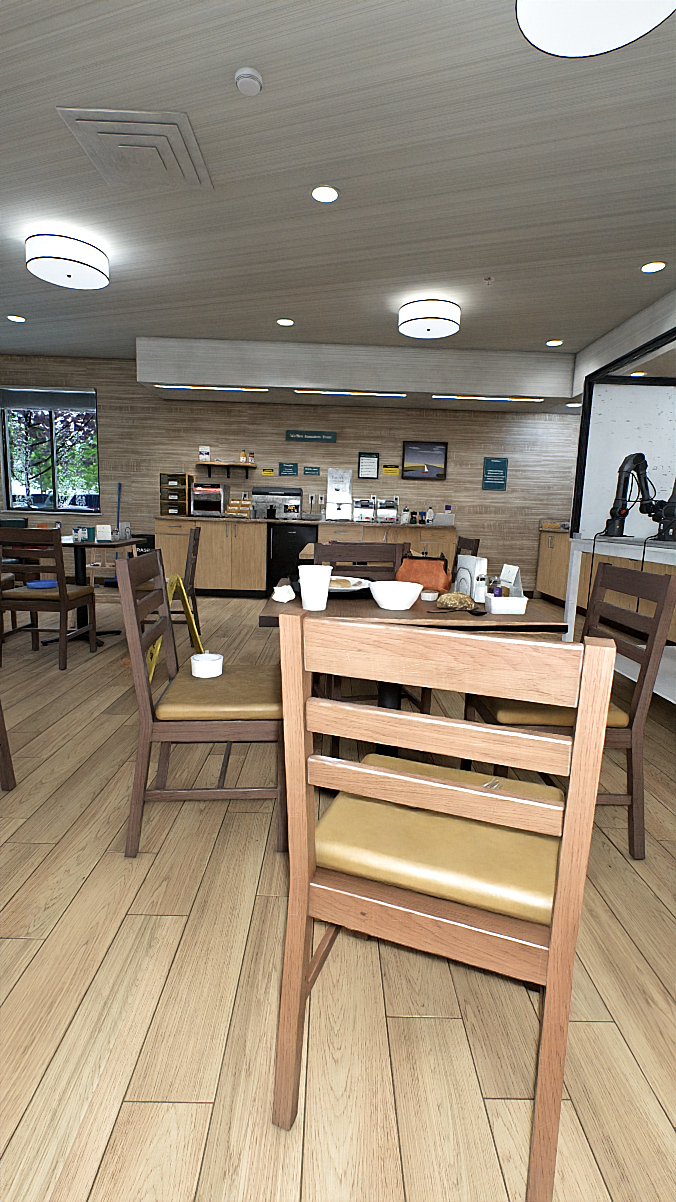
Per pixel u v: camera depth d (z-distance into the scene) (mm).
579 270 3859
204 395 6335
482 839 930
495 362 5754
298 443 6728
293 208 3193
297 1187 820
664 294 4214
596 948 1299
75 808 1824
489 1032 1077
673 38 1994
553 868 859
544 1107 760
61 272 3689
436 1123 913
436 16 1938
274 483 6798
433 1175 840
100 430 6676
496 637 679
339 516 6512
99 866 1534
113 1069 982
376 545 2616
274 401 6545
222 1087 958
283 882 1494
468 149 2631
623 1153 878
